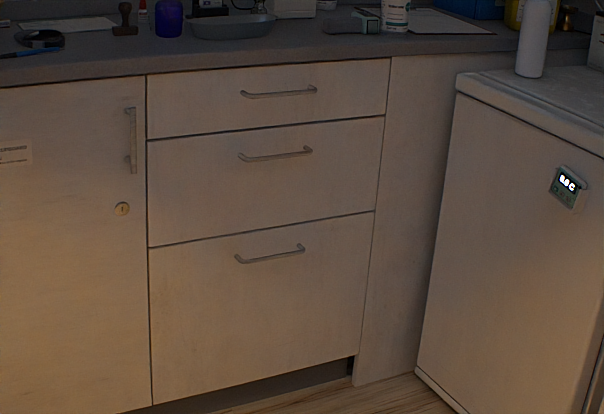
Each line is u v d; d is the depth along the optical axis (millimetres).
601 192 1430
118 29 1587
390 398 2032
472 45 1798
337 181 1779
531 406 1676
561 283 1554
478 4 2012
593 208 1453
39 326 1562
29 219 1467
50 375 1617
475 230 1773
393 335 2059
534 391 1662
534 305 1632
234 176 1648
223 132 1605
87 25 1658
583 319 1511
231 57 1528
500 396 1766
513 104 1601
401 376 2123
